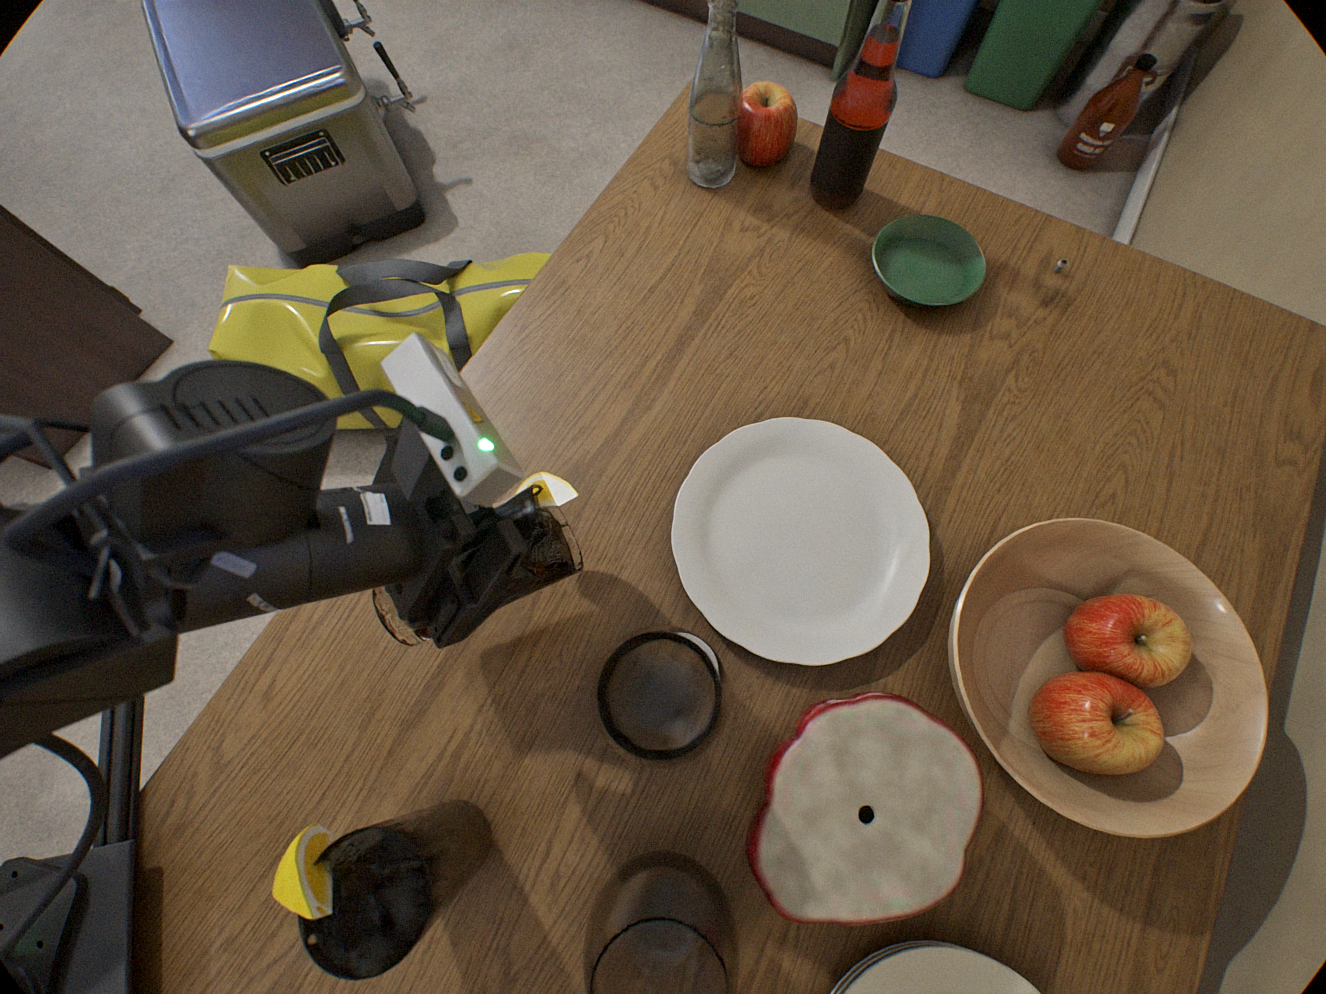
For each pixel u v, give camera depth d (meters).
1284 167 0.942
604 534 0.534
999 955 0.426
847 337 0.600
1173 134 1.554
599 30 1.859
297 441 0.213
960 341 0.597
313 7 1.275
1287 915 0.422
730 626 0.488
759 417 0.571
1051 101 1.739
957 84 1.765
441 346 1.150
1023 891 0.439
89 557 0.209
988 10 1.876
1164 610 0.426
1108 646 0.428
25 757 1.170
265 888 0.445
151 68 1.830
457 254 1.570
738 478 0.542
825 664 0.475
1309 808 0.448
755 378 0.585
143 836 0.457
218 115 1.170
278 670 0.497
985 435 0.563
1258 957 0.426
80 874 0.423
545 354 0.596
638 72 1.793
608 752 0.474
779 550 0.520
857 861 0.363
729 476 0.540
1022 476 0.549
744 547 0.521
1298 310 0.748
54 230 1.617
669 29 1.857
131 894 0.424
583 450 0.561
